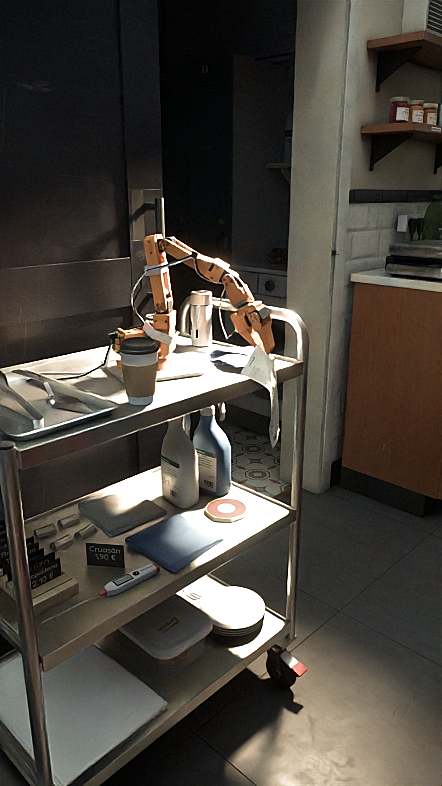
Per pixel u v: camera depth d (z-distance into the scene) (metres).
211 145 3.001
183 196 3.215
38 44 1.227
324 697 1.512
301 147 2.199
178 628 1.358
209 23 3.440
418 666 1.613
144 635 1.336
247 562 2.059
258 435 3.129
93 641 1.013
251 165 3.048
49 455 0.868
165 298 1.163
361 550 2.132
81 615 1.048
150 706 1.234
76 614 1.051
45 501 1.487
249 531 1.309
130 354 0.990
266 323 1.157
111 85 1.366
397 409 2.310
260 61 2.874
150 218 1.515
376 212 2.374
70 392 1.076
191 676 1.326
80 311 1.428
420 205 2.616
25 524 1.333
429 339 2.156
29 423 0.923
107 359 1.192
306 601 1.865
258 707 1.482
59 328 1.408
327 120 2.103
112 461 1.614
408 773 1.316
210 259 1.151
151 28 1.397
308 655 1.649
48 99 1.268
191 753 1.360
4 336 1.314
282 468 2.626
